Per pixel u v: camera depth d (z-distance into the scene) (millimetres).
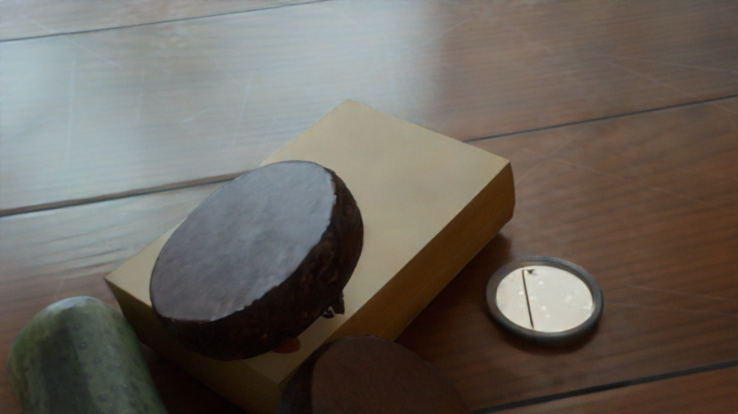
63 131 560
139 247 482
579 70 588
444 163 452
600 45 608
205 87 590
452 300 445
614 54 599
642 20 628
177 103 578
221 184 517
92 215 502
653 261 460
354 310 378
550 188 504
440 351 422
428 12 649
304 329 334
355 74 595
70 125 564
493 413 396
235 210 370
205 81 595
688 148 525
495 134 542
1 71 610
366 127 481
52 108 578
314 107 569
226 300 328
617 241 471
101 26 650
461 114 558
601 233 476
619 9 640
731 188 498
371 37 628
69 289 461
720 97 559
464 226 430
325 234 329
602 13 638
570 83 577
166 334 398
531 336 418
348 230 339
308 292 324
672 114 549
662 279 451
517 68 592
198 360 392
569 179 509
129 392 348
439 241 416
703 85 569
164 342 406
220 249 354
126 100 582
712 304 438
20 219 501
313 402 321
